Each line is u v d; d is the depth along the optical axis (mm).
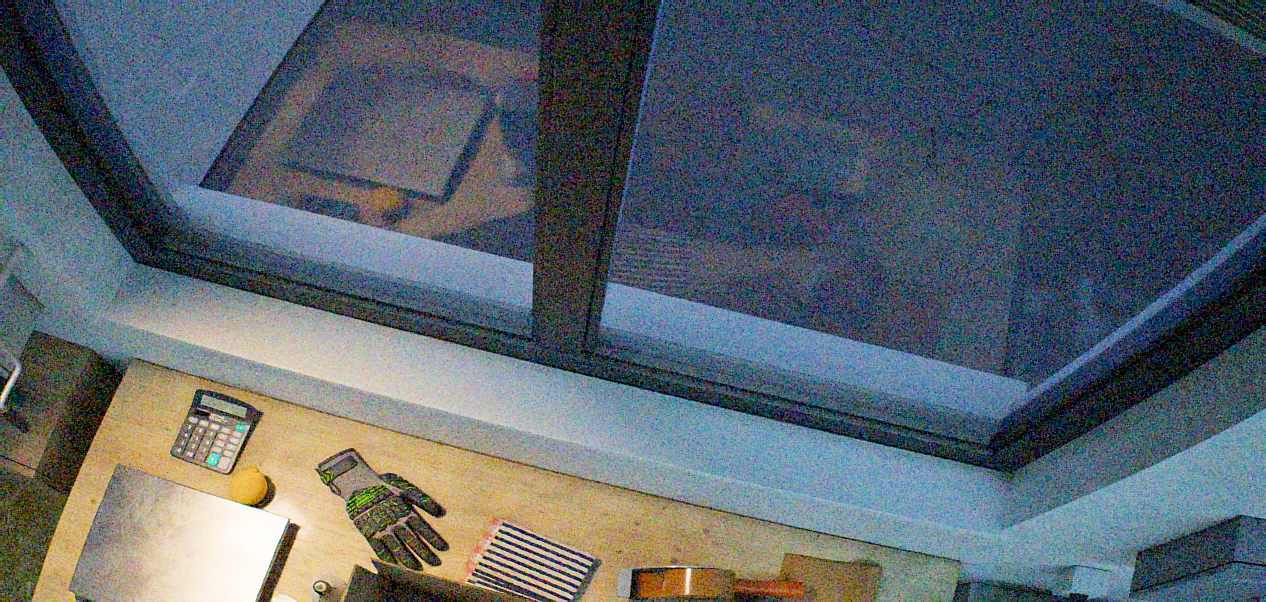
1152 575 1355
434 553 1664
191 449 1696
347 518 1678
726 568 1689
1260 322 901
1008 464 1486
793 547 1713
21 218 1203
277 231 1614
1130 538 1374
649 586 1619
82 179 1293
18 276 1479
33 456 1706
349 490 1670
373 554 1654
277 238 1608
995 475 1515
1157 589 1319
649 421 1517
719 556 1698
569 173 998
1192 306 955
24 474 1689
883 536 1666
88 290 1452
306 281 1497
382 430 1754
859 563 1707
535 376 1536
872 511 1480
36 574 2384
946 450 1489
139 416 1725
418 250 1617
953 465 1518
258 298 1558
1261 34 623
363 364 1523
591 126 908
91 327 1655
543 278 1256
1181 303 1011
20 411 1743
